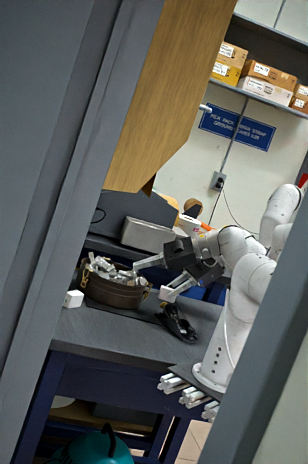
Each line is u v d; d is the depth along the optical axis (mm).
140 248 2116
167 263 1820
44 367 1522
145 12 1261
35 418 1538
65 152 1298
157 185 4016
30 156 1234
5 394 1403
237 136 4059
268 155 4153
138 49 1278
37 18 1169
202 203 4129
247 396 322
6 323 1370
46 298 1377
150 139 1499
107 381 1626
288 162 4204
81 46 1248
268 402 316
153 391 1670
